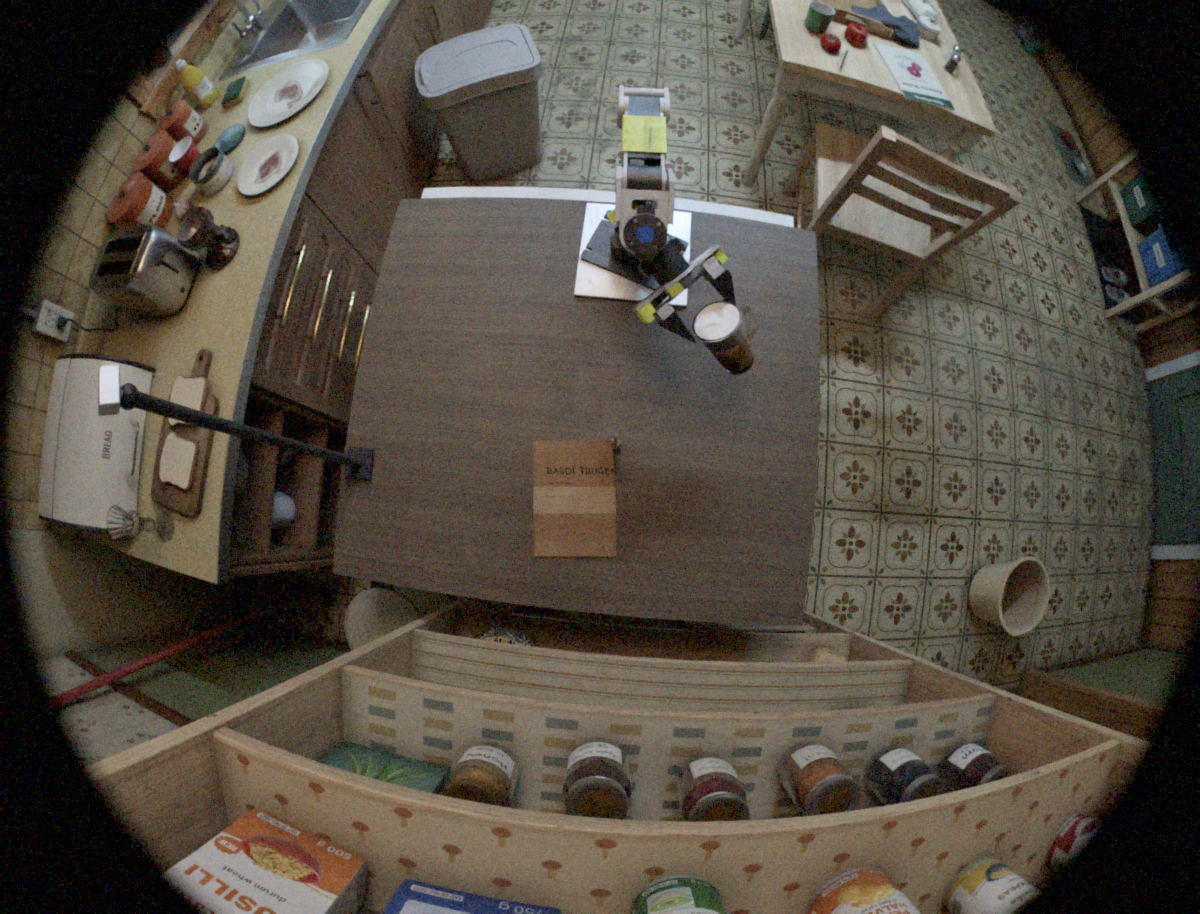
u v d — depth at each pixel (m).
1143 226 1.537
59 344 0.770
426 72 1.346
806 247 1.070
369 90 1.198
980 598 1.649
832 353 1.856
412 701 0.647
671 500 1.010
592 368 1.037
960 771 0.576
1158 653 1.489
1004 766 0.519
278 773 0.351
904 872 0.340
